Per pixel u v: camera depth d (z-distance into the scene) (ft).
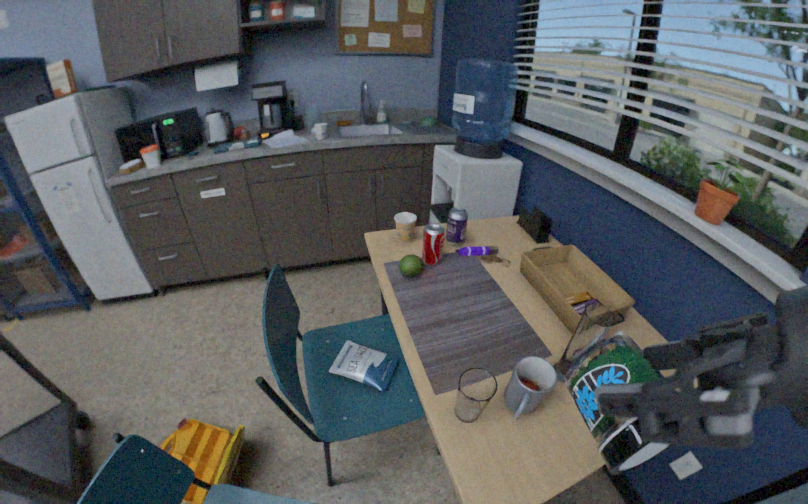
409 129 5.915
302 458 3.204
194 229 4.877
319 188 5.264
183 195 4.455
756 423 1.345
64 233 3.618
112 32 2.881
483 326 2.276
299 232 5.738
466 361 1.991
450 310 2.414
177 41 3.544
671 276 2.270
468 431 1.557
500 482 1.289
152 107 4.681
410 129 5.922
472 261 3.012
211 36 3.761
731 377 0.304
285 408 1.804
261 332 4.952
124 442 1.018
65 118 2.730
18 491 0.996
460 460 1.405
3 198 2.847
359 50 5.671
